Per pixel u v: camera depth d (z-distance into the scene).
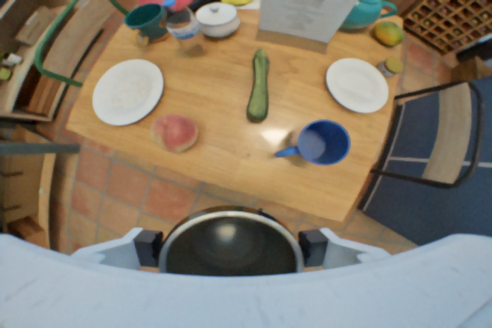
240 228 0.178
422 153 0.735
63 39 0.358
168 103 0.385
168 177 1.148
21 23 0.525
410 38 1.029
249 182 0.387
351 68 0.357
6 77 0.651
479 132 0.269
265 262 0.140
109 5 0.407
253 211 0.092
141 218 1.170
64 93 1.137
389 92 0.366
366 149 0.375
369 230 1.121
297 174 0.383
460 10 0.489
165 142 0.317
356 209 1.119
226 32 0.338
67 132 1.164
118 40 0.382
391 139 1.047
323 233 0.088
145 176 1.154
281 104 0.378
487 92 0.378
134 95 0.383
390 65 0.318
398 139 0.963
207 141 0.386
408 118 0.915
